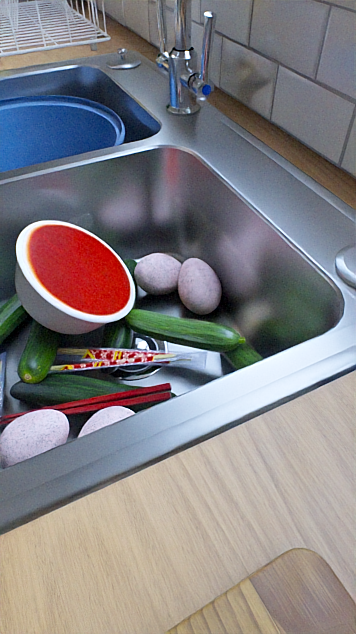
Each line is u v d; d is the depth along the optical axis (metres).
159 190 0.597
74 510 0.245
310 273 0.395
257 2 0.544
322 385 0.301
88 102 0.753
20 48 0.866
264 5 0.534
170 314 0.581
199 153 0.536
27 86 0.767
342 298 0.359
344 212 0.443
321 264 0.387
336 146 0.505
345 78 0.458
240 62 0.619
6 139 0.785
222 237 0.532
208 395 0.294
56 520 0.241
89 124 0.763
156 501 0.248
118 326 0.516
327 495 0.249
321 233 0.419
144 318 0.502
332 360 0.312
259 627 0.190
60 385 0.461
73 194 0.546
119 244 0.628
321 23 0.463
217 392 0.296
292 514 0.242
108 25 0.983
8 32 0.867
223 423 0.278
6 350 0.541
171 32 0.779
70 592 0.217
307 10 0.474
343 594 0.199
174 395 0.463
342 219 0.436
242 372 0.307
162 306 0.592
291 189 0.476
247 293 0.514
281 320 0.463
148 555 0.228
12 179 0.501
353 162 0.488
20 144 0.801
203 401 0.291
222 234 0.529
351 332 0.332
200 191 0.550
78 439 0.272
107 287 0.497
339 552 0.229
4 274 0.574
